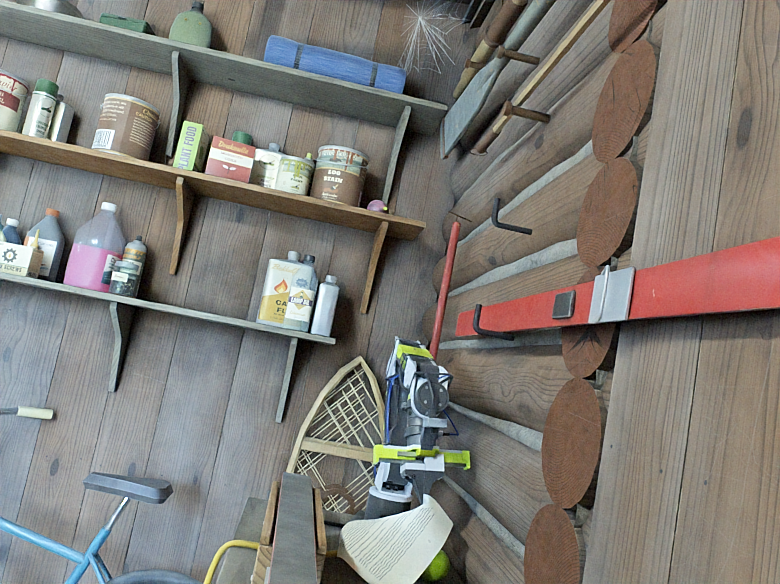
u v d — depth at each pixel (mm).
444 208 2204
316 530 925
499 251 1451
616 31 975
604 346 804
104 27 1882
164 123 2116
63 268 2031
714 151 652
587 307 804
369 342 2128
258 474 2042
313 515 979
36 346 1998
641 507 651
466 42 2275
